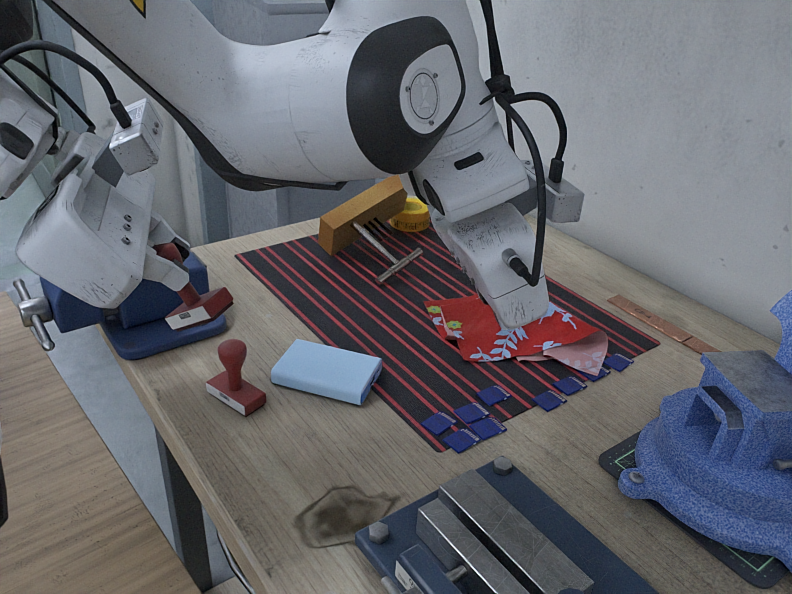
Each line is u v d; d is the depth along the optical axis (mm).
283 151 445
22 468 772
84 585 651
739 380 594
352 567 563
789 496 570
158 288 807
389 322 874
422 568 507
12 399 868
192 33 430
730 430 581
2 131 446
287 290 928
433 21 442
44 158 2854
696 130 899
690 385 796
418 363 803
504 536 542
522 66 1114
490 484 630
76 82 2341
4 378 902
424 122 426
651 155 964
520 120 473
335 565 564
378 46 403
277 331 847
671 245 977
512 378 788
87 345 2268
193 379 759
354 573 559
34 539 692
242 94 447
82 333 2323
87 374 2140
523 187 486
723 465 596
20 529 702
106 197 535
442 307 892
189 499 1123
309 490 631
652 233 997
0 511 322
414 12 440
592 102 1021
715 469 590
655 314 926
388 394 752
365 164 424
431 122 428
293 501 619
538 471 667
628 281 1001
